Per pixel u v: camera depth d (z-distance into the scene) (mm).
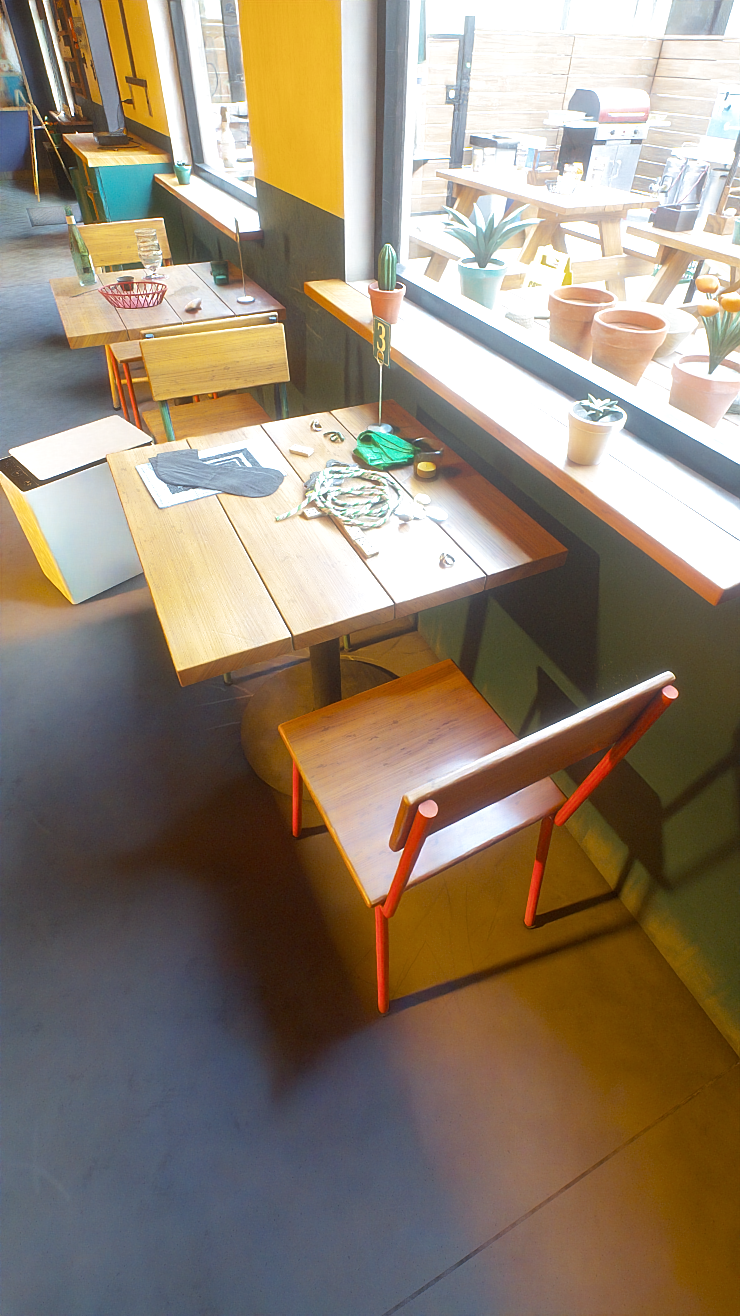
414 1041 1168
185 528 1087
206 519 1108
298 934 1307
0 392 3277
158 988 1228
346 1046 1161
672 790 1103
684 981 1242
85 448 1876
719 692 938
